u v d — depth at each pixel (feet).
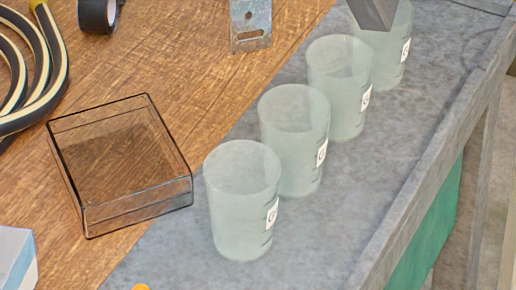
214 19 3.350
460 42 3.259
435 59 3.194
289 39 3.268
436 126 2.958
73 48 3.229
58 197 2.737
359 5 2.504
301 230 2.651
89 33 3.289
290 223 2.670
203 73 3.137
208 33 3.292
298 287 2.509
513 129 7.473
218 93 3.065
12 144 2.894
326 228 2.657
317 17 3.358
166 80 3.111
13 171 2.812
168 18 3.353
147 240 2.625
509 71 7.923
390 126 2.957
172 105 3.023
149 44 3.247
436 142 2.839
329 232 2.646
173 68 3.155
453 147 2.938
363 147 2.890
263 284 2.516
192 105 3.023
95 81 3.106
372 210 2.706
